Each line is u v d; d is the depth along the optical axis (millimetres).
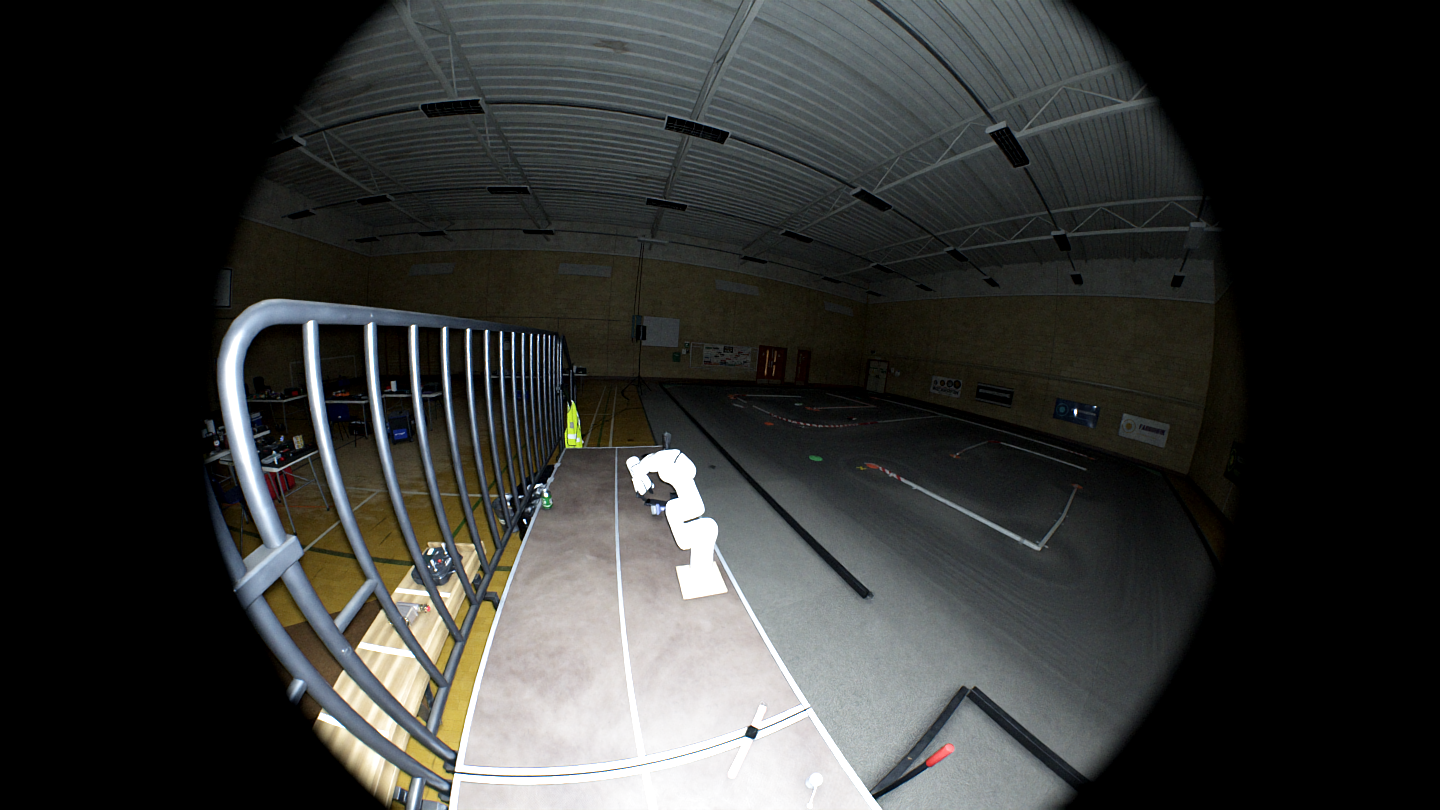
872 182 6682
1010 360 9396
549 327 11335
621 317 12449
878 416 9245
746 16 1919
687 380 14236
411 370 480
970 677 1020
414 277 8293
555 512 1442
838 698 1080
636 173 7355
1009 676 926
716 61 3143
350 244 5688
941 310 12576
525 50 2468
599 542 1269
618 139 5603
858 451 5423
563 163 6219
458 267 9104
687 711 562
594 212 9914
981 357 10714
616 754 409
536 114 4183
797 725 526
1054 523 2470
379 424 366
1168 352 3449
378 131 2627
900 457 5165
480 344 10253
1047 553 1959
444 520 573
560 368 2305
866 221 9131
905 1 1552
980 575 1893
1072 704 551
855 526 2849
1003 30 1287
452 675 398
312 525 1122
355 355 7109
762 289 14673
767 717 554
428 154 4246
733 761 428
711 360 14357
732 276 13932
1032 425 8490
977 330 10811
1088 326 6166
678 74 3663
